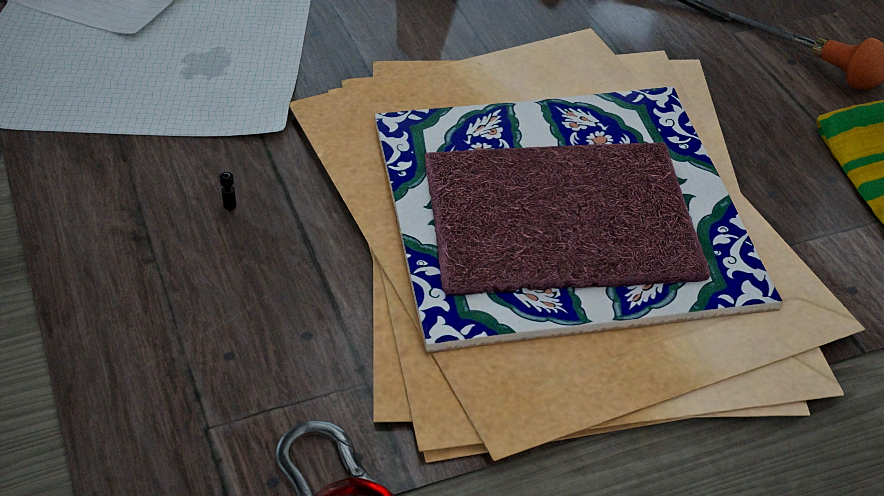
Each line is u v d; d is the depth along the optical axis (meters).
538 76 0.856
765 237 0.748
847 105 0.854
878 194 0.781
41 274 0.722
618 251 0.716
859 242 0.759
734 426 0.660
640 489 0.631
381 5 0.925
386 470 0.632
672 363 0.676
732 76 0.874
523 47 0.880
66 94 0.840
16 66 0.858
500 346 0.681
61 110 0.828
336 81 0.859
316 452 0.639
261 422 0.651
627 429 0.657
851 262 0.746
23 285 0.719
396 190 0.757
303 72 0.865
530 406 0.652
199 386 0.667
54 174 0.784
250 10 0.915
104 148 0.803
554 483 0.632
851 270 0.742
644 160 0.775
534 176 0.760
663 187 0.755
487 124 0.805
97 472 0.627
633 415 0.653
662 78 0.861
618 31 0.910
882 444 0.655
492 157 0.773
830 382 0.672
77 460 0.632
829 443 0.654
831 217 0.774
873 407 0.672
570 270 0.703
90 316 0.701
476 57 0.870
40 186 0.776
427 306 0.690
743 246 0.730
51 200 0.767
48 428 0.648
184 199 0.771
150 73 0.859
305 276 0.727
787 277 0.725
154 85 0.849
